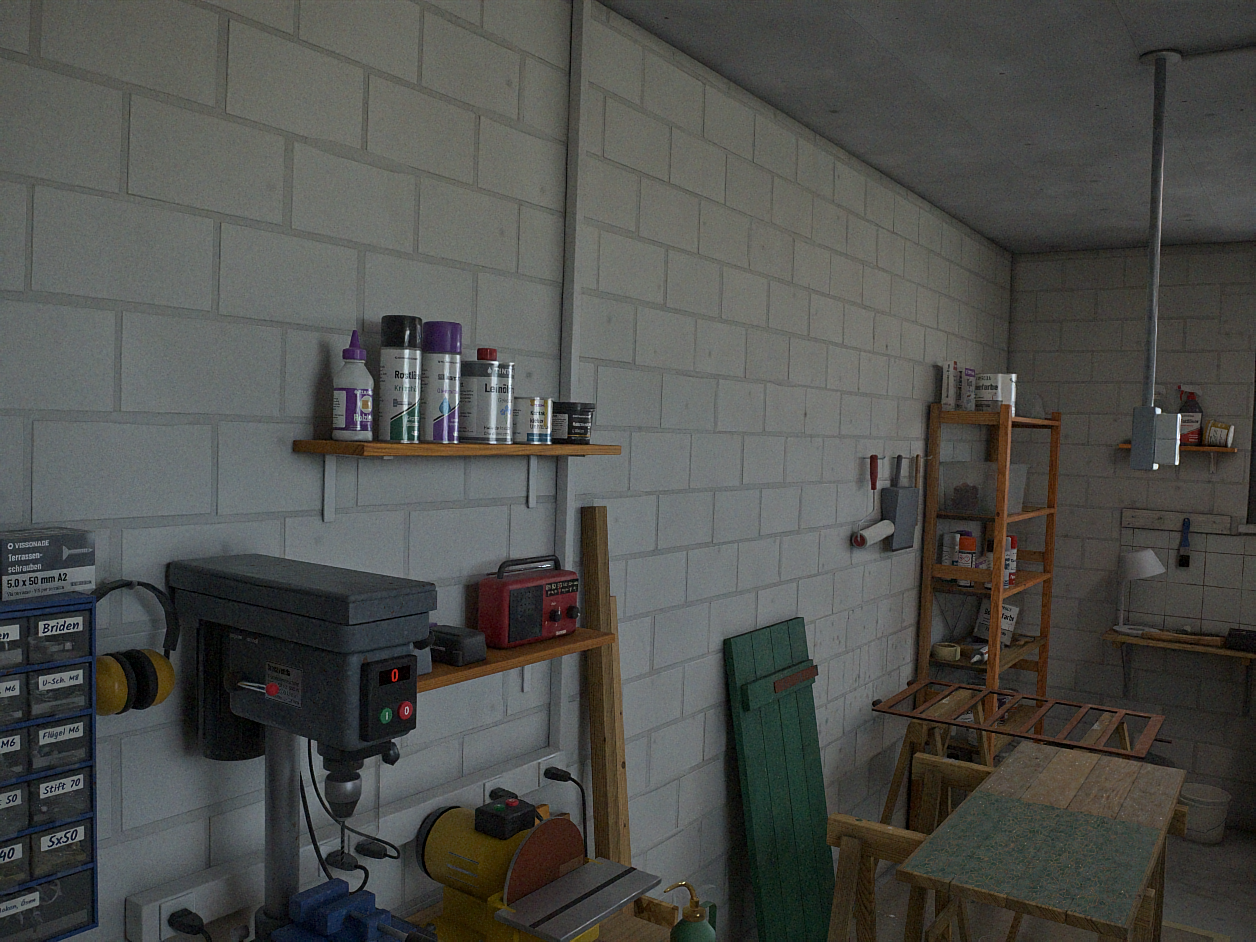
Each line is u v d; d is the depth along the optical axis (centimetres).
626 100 223.5
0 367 121.1
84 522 130.7
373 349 169.0
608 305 221.8
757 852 267.3
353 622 118.4
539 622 189.4
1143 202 369.9
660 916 221.8
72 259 127.5
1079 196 365.8
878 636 365.7
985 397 392.4
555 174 204.9
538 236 201.7
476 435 174.8
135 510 136.3
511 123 193.3
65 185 126.2
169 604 134.3
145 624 138.4
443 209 180.2
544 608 190.7
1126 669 460.1
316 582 125.9
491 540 195.1
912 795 400.4
